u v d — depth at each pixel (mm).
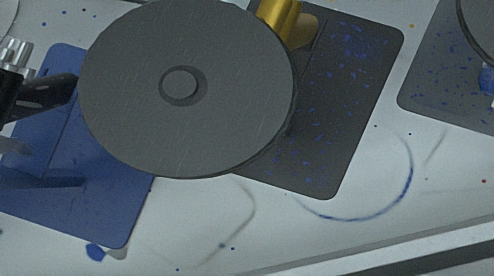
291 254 830
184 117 452
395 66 837
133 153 451
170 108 452
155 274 829
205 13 455
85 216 823
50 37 837
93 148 826
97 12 838
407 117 836
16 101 615
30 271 828
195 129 452
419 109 829
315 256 821
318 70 830
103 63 453
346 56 830
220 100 452
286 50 456
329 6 839
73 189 824
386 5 840
